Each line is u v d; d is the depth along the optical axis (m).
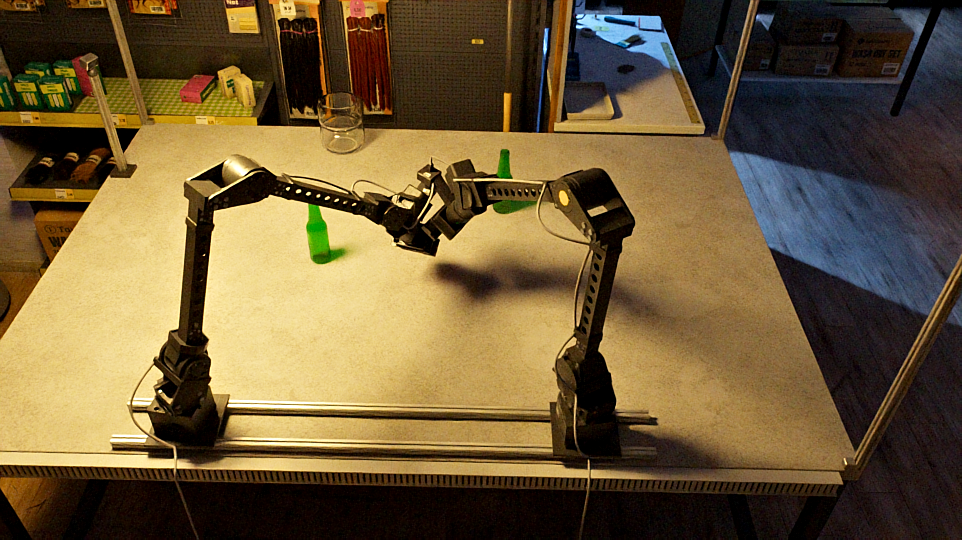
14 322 1.902
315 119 3.027
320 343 1.871
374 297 1.997
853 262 3.462
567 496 2.532
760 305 2.006
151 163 2.434
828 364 2.996
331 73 2.904
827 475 1.625
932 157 4.135
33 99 2.706
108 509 2.461
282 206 2.281
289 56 2.786
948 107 4.547
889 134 4.303
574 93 2.793
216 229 2.193
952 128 4.366
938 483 2.604
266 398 1.741
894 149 4.186
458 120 3.027
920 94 4.661
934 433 2.759
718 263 2.129
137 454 1.626
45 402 1.719
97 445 1.637
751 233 2.233
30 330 1.883
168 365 1.569
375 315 1.947
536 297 2.010
